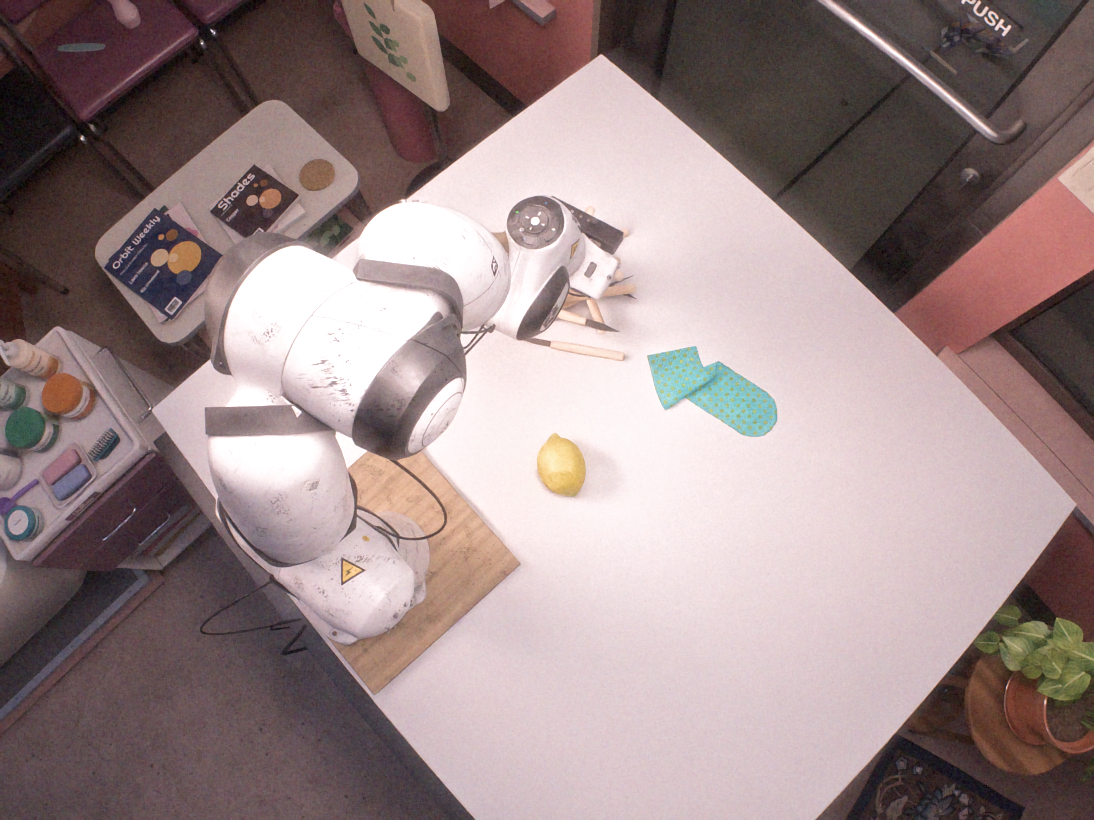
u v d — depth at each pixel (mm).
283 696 1819
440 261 524
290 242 506
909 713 1018
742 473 1120
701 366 1157
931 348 1453
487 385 1163
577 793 1000
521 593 1078
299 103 2301
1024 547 1080
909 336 1177
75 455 1336
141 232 1664
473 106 2283
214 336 498
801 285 1203
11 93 1777
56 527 1303
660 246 1224
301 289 475
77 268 2157
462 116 2273
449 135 2255
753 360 1169
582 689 1040
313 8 2414
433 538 1084
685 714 1027
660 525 1101
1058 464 1331
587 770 1009
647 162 1269
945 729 1767
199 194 1705
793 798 991
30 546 1283
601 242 990
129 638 1858
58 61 1799
